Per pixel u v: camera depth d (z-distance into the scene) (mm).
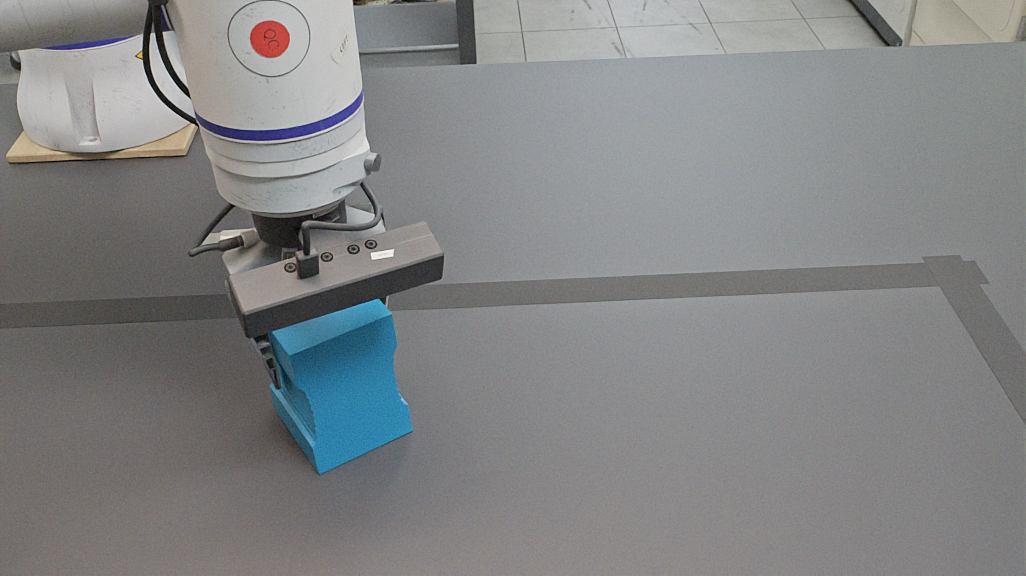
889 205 971
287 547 665
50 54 1020
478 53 3388
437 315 854
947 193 985
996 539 657
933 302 852
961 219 949
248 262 644
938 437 729
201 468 722
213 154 595
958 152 1046
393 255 604
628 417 753
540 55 3364
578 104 1151
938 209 963
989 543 654
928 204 970
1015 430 733
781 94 1158
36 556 664
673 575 640
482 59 3350
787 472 706
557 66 1231
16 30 618
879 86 1168
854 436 732
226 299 878
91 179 1045
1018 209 960
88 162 1073
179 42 561
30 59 1037
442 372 797
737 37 3440
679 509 682
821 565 644
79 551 667
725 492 693
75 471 723
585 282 885
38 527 683
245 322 573
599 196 996
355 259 598
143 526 682
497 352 814
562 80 1200
